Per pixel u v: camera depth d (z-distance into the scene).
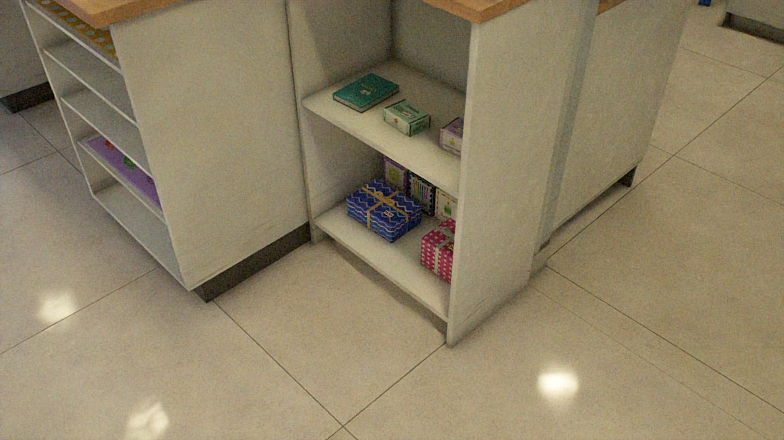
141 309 1.926
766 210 2.245
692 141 2.546
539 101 1.507
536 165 1.652
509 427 1.639
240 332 1.862
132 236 2.157
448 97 1.792
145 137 1.536
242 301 1.948
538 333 1.857
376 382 1.738
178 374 1.758
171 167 1.626
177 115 1.568
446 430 1.634
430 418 1.659
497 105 1.388
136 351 1.814
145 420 1.656
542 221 1.884
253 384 1.734
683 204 2.269
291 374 1.757
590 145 1.923
